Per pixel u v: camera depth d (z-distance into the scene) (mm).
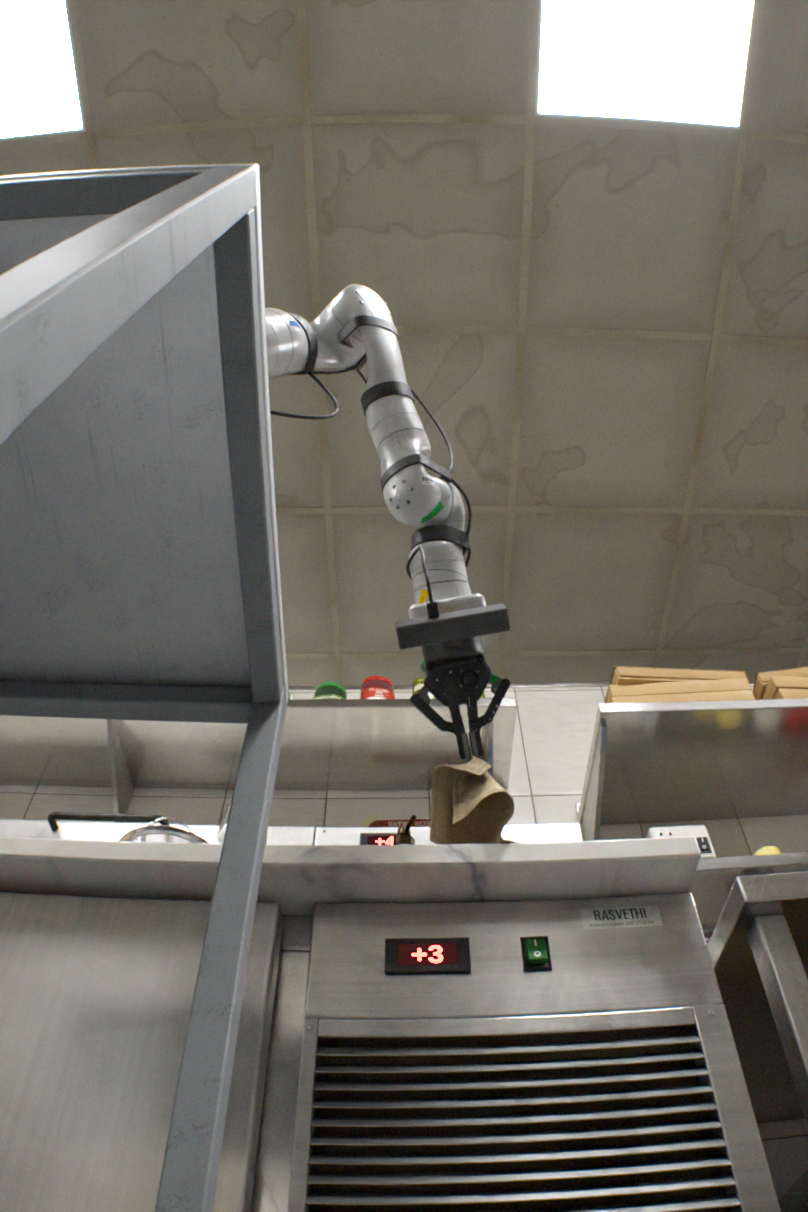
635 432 2573
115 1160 653
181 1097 428
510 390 2497
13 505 623
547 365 2450
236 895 546
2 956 821
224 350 531
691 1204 633
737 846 1906
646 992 806
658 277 2285
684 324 2364
